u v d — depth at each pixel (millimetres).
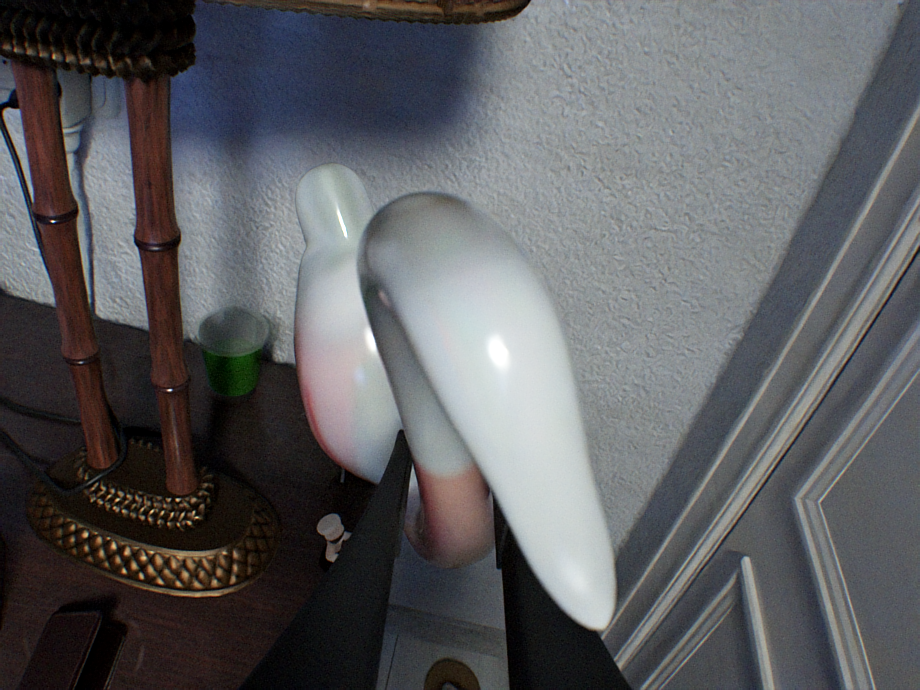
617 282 670
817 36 505
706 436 720
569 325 709
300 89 602
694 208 611
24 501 557
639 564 830
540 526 59
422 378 103
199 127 638
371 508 144
